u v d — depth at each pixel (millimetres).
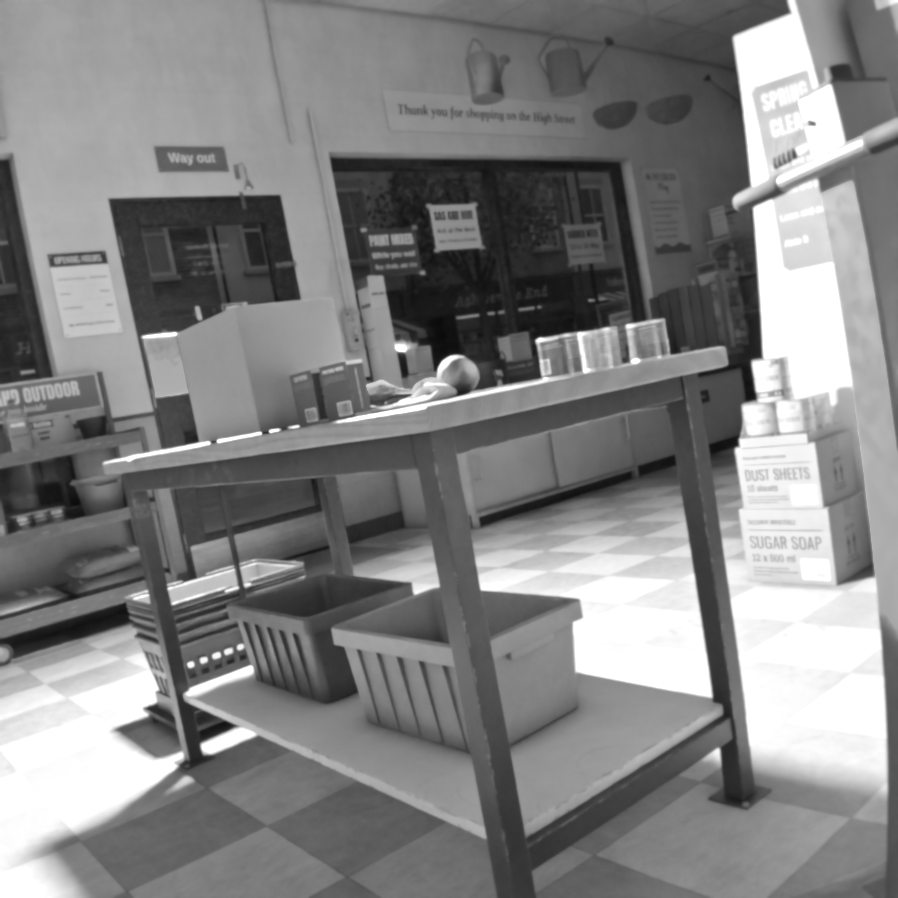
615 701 1566
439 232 5840
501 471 5006
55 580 4214
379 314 5289
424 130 5606
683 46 6977
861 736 1591
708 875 1275
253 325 1456
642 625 2559
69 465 4365
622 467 5576
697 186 7303
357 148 5306
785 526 2662
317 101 5150
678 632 2434
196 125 4701
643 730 1422
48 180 4241
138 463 1902
